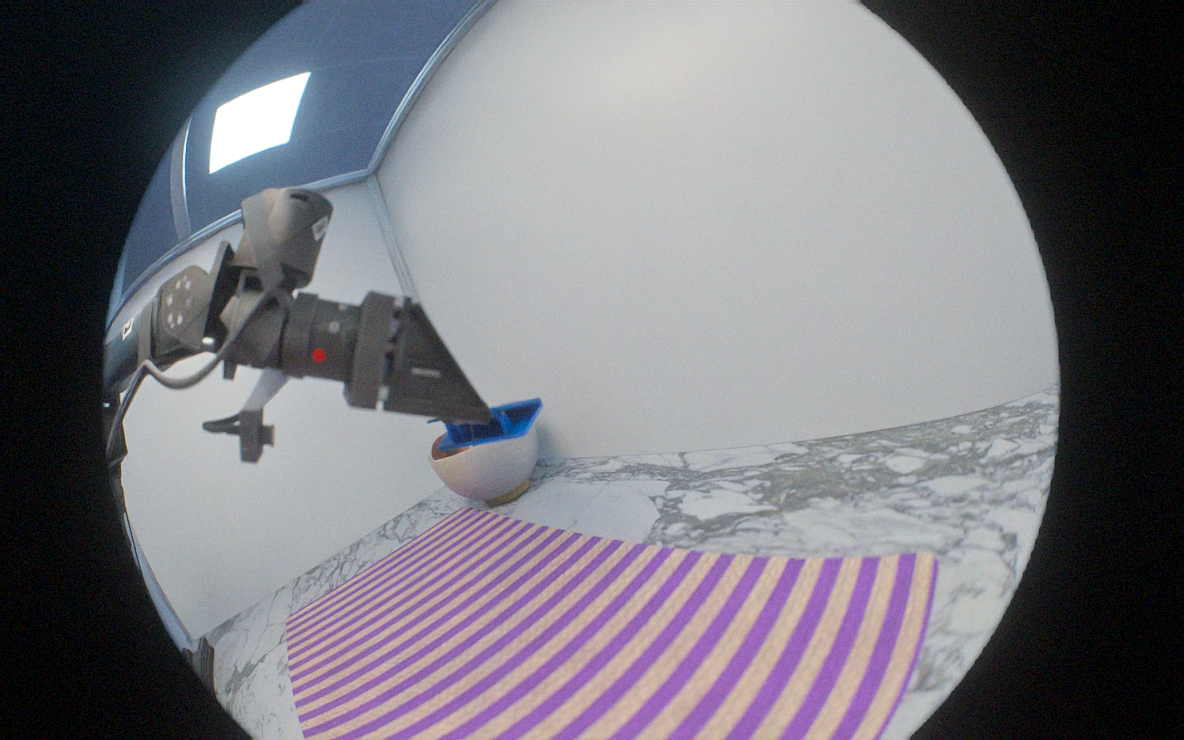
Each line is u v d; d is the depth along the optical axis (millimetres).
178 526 312
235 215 446
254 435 184
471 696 185
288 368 199
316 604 368
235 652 228
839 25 112
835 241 248
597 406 516
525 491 541
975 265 150
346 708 168
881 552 162
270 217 173
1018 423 123
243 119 777
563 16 275
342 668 226
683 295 370
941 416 222
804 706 99
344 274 644
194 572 310
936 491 166
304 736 112
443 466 483
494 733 148
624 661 187
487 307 587
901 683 68
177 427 358
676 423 442
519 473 508
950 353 200
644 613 224
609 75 297
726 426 398
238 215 449
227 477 433
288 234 181
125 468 197
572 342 498
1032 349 107
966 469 155
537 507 472
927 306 206
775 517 259
